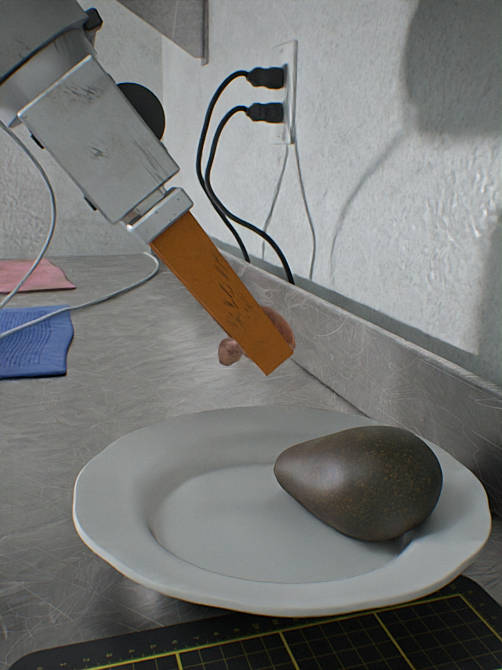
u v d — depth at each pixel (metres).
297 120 0.769
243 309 0.359
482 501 0.365
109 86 0.305
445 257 0.524
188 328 0.843
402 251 0.581
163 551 0.326
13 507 0.419
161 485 0.415
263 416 0.490
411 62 0.547
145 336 0.803
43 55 0.305
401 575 0.306
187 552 0.357
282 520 0.388
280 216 0.841
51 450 0.498
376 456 0.347
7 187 1.353
